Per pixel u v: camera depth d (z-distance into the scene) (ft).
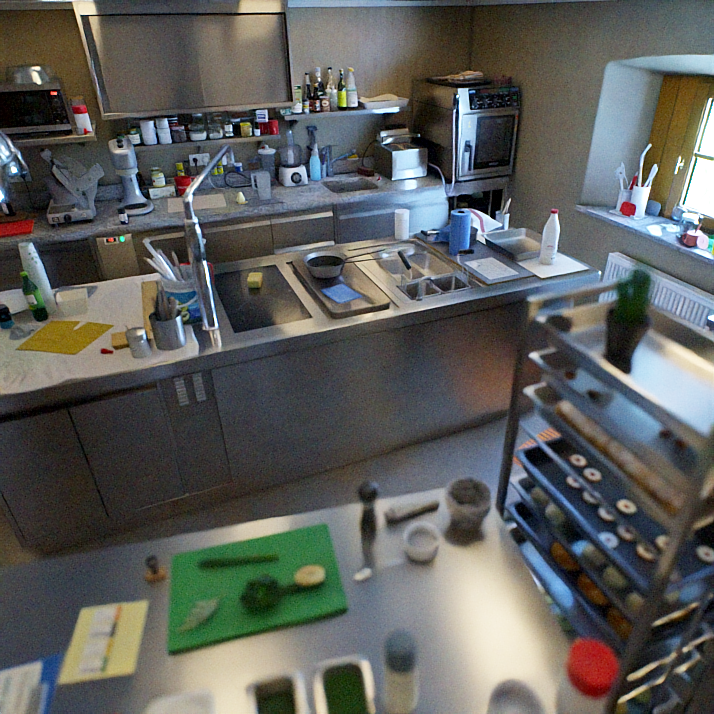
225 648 3.965
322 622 4.124
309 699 3.662
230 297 8.917
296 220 13.675
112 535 8.557
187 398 7.771
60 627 4.120
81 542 8.451
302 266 9.793
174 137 13.185
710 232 11.227
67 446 7.427
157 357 7.359
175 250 12.893
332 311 8.288
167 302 7.309
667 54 10.198
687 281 10.821
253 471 8.885
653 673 5.124
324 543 4.667
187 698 3.384
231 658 3.903
